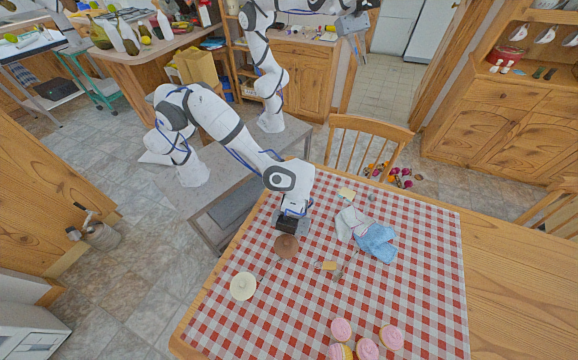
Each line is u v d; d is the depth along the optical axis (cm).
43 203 126.6
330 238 81.8
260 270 74.6
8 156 107.9
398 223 85.3
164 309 132.5
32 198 121.4
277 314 66.0
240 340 62.0
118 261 152.7
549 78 136.4
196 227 114.9
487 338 61.1
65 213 138.5
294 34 197.1
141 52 180.0
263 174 66.8
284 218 64.4
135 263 151.5
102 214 160.8
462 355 58.7
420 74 332.9
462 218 86.2
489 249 77.8
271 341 61.7
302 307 67.1
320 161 213.6
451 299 67.6
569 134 149.3
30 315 112.3
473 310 65.6
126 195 191.2
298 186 67.5
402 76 329.9
